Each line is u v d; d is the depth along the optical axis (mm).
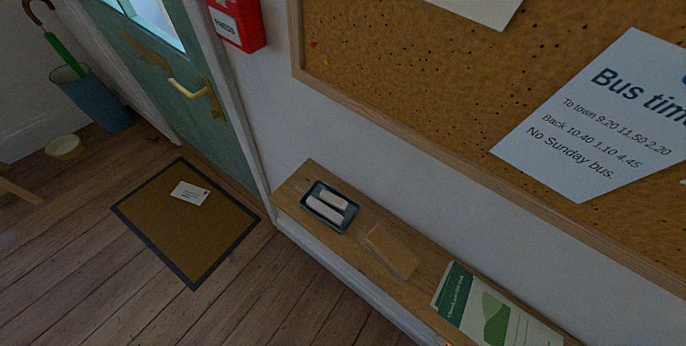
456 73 260
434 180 407
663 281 263
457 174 368
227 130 916
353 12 286
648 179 219
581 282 359
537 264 390
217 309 1245
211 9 389
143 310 1216
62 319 1169
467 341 433
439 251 522
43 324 1152
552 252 355
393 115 352
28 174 1570
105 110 1660
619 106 196
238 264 1374
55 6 1313
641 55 173
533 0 189
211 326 1203
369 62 318
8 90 1439
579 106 211
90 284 1259
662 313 312
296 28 345
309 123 528
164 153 1750
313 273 1382
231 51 529
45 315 1171
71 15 1224
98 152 1708
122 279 1284
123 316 1195
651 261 263
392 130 362
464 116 287
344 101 384
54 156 1587
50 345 1112
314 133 543
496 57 229
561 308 424
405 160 418
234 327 1210
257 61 494
